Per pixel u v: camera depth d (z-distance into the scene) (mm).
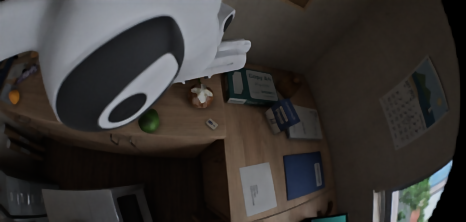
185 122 509
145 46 71
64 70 51
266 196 563
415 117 239
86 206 327
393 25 333
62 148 911
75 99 57
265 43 830
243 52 240
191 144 694
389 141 387
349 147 648
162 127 478
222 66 269
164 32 76
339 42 753
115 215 355
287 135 755
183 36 107
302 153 723
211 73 291
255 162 639
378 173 403
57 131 534
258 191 569
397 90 364
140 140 606
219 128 530
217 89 612
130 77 70
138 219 711
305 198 589
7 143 315
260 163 642
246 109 771
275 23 702
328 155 762
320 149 769
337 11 578
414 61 240
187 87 580
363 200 431
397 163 300
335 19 629
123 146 740
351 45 661
